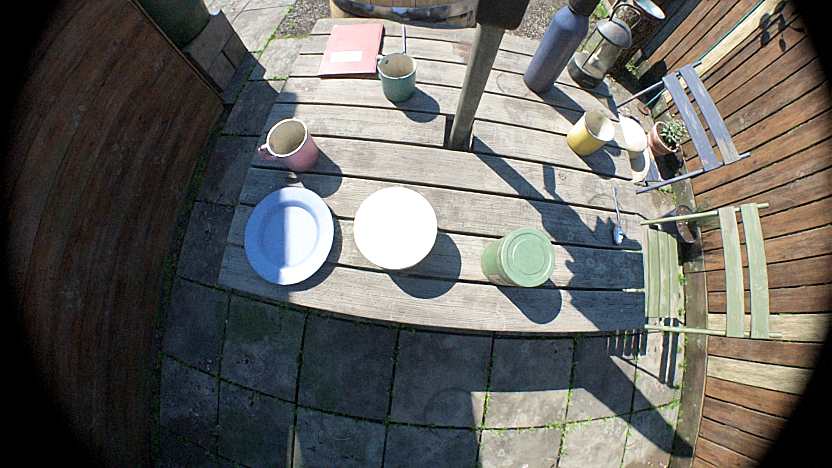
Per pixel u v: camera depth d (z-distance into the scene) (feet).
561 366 3.333
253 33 5.332
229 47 4.456
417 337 3.449
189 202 3.913
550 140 1.724
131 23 2.080
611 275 1.440
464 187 1.589
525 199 1.641
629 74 5.411
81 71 1.612
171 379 2.927
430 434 3.004
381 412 3.087
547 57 1.526
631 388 3.175
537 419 3.076
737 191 2.814
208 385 2.989
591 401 3.140
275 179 1.560
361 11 2.170
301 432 2.906
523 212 1.550
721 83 3.000
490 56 0.996
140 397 2.562
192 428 2.701
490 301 1.383
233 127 4.413
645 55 5.033
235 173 4.109
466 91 1.250
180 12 2.962
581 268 1.451
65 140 1.611
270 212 1.455
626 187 1.640
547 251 1.100
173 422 2.677
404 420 3.062
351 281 1.391
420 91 1.806
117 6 1.766
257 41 5.221
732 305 1.518
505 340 3.456
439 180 1.593
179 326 3.233
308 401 3.074
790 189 1.855
